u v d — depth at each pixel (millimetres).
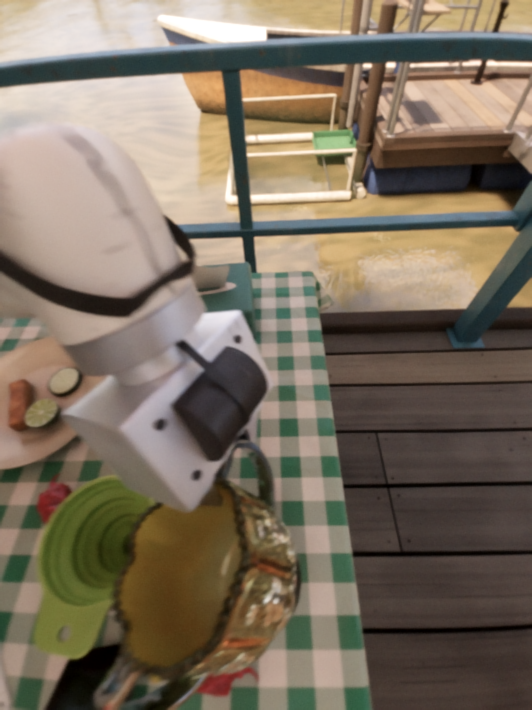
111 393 178
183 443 174
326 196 2866
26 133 120
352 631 302
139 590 224
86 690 258
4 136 121
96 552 306
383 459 1103
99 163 132
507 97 2913
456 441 1129
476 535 967
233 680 277
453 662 809
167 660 188
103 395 180
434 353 1342
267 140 3608
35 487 390
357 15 2717
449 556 942
